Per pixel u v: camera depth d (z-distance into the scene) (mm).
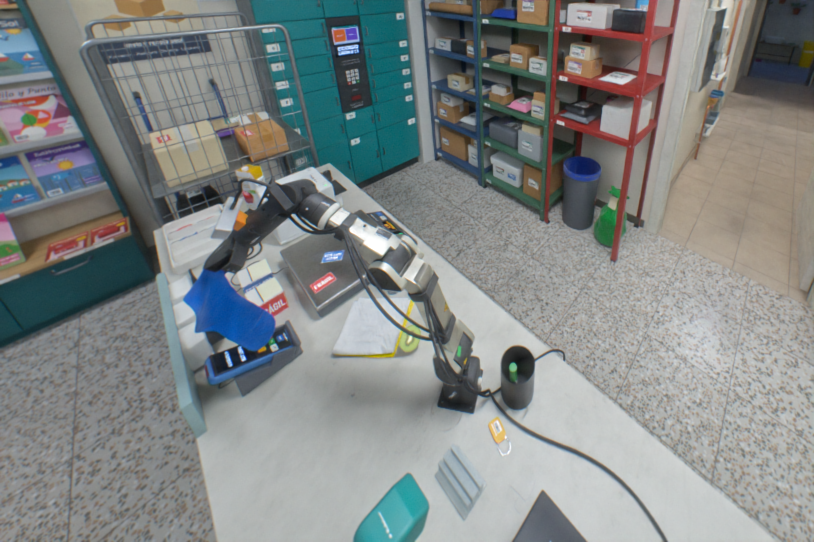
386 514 504
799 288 2078
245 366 771
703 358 1688
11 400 1484
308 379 812
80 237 1846
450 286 1059
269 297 940
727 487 1262
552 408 764
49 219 1861
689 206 2806
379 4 2653
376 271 643
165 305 877
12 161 1700
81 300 1824
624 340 1766
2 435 1373
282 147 1672
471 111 3420
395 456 685
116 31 1897
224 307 718
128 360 1642
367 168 2916
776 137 4049
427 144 3351
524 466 674
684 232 2520
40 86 1716
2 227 1657
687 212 2734
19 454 1320
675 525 604
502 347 888
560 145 2763
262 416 743
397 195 2890
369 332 912
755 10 5507
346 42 2522
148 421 1422
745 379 1602
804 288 2050
